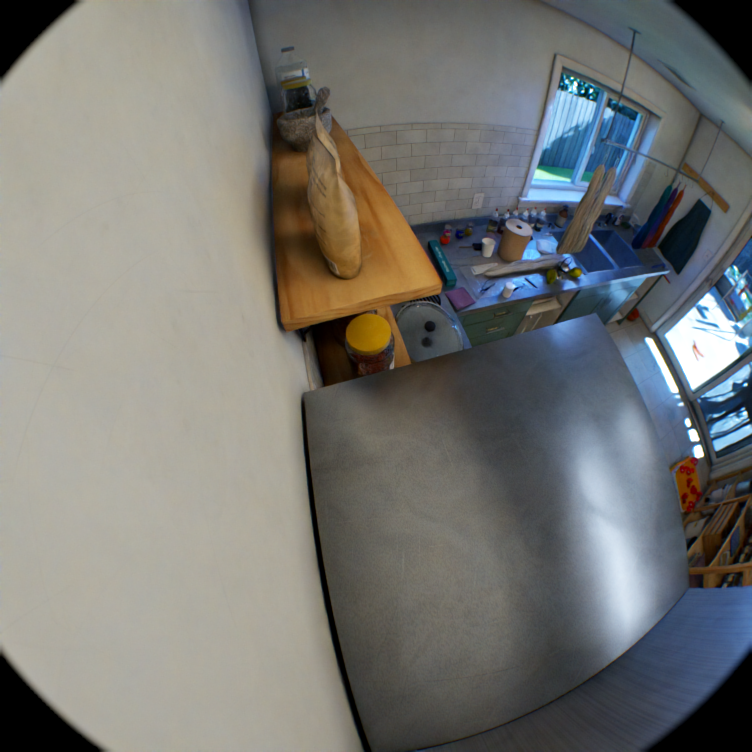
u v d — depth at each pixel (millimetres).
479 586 170
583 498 202
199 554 78
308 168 349
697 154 881
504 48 662
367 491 252
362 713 100
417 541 209
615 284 1568
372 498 246
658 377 2075
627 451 220
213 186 179
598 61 593
